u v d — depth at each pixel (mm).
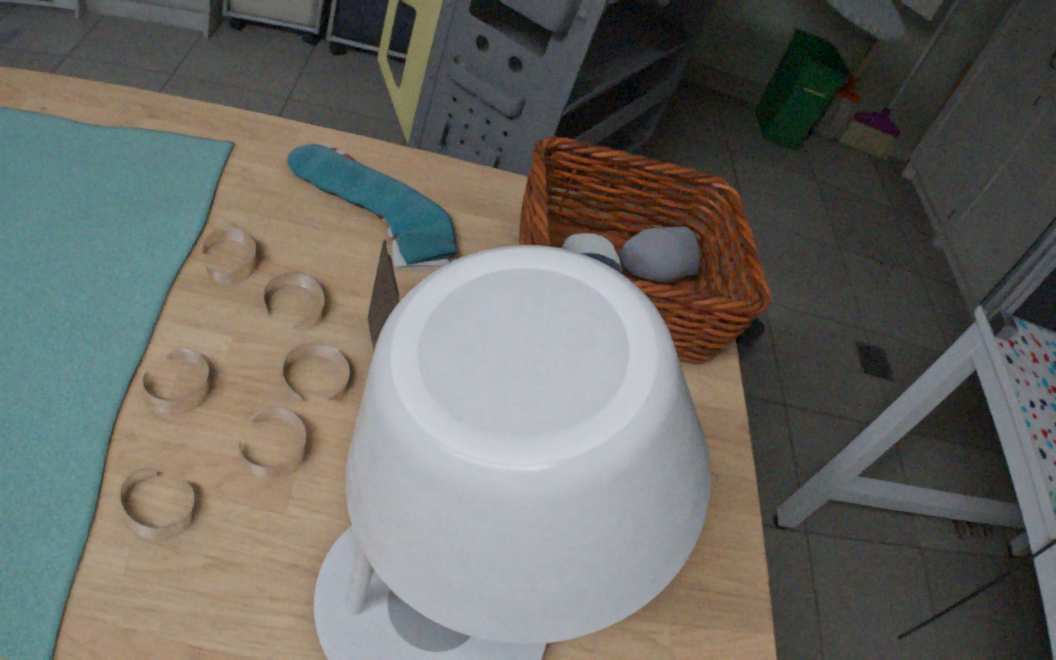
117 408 628
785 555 1820
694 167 2772
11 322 646
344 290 787
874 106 3190
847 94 3071
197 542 584
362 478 364
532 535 312
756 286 800
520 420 310
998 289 1246
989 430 2351
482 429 308
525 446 301
